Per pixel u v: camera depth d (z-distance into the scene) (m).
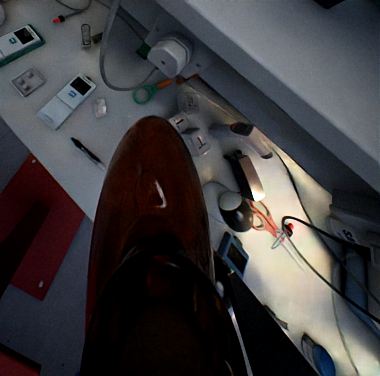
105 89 0.500
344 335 0.395
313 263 0.445
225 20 0.129
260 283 0.395
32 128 0.407
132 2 0.242
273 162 0.546
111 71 0.531
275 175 0.528
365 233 0.186
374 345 0.403
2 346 0.274
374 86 0.147
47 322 0.798
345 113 0.120
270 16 0.151
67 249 0.913
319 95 0.121
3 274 0.506
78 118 0.445
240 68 0.135
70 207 0.992
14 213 0.919
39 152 0.390
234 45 0.125
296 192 0.513
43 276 0.849
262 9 0.152
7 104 0.414
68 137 0.419
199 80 0.611
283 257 0.432
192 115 0.541
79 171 0.395
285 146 0.222
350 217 0.186
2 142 1.048
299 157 0.218
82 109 0.457
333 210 0.198
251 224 0.334
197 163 0.478
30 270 0.846
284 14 0.160
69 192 0.373
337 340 0.387
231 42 0.125
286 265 0.426
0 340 0.743
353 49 0.167
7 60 0.443
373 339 0.407
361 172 0.122
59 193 1.006
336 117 0.115
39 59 0.485
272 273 0.410
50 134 0.411
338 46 0.161
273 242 0.441
